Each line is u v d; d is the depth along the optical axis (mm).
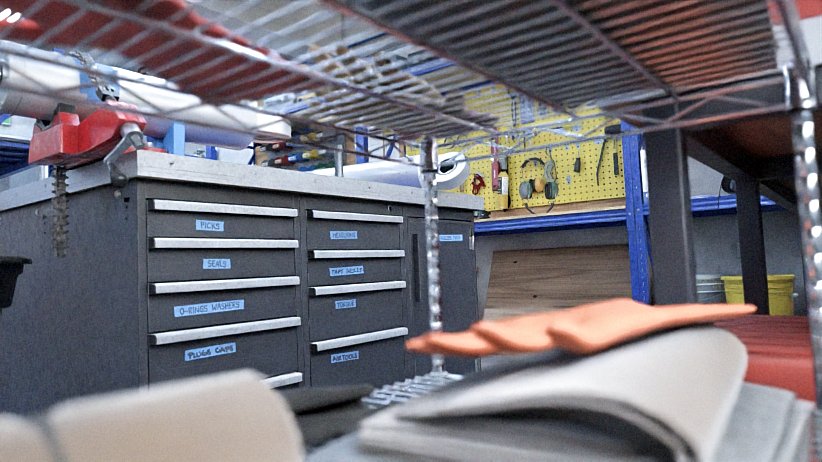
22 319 1705
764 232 3236
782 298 2728
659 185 680
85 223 1464
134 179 1316
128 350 1312
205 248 1436
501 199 4043
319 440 500
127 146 1210
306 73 507
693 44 488
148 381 1301
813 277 550
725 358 426
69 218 1523
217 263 1459
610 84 598
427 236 832
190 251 1403
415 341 366
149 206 1322
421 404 355
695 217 3421
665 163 677
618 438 281
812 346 552
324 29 5139
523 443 290
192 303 1397
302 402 495
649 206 687
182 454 217
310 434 494
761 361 677
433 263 825
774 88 613
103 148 1265
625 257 3656
